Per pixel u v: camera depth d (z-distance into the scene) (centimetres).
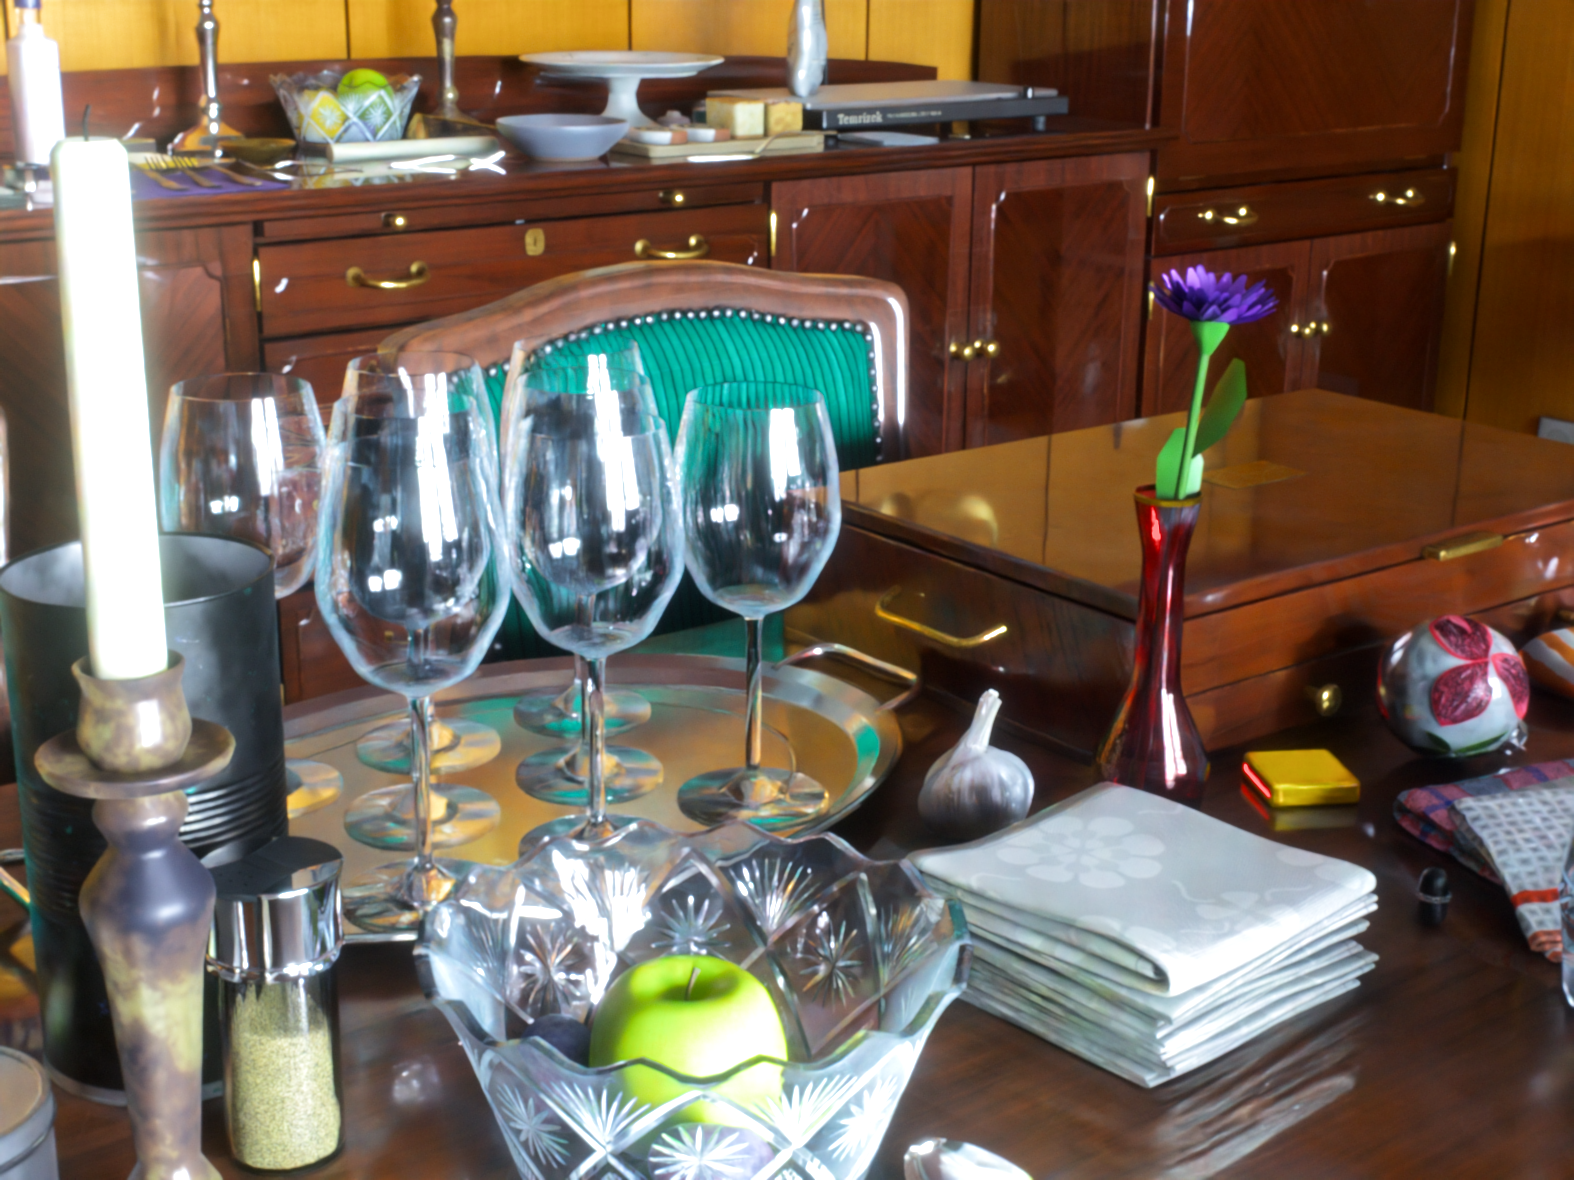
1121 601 114.2
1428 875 99.6
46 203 234.1
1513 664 116.1
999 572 121.4
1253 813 112.6
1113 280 337.8
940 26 375.0
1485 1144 82.5
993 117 329.9
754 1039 77.5
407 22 312.8
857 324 166.6
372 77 286.6
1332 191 381.3
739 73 345.4
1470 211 407.1
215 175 258.1
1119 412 346.0
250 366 251.5
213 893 64.9
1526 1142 82.6
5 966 94.7
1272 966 89.3
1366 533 125.9
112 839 63.2
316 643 265.6
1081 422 341.0
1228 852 95.4
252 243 250.3
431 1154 80.9
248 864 77.8
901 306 169.0
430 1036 89.3
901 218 307.7
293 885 76.0
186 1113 66.3
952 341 319.6
